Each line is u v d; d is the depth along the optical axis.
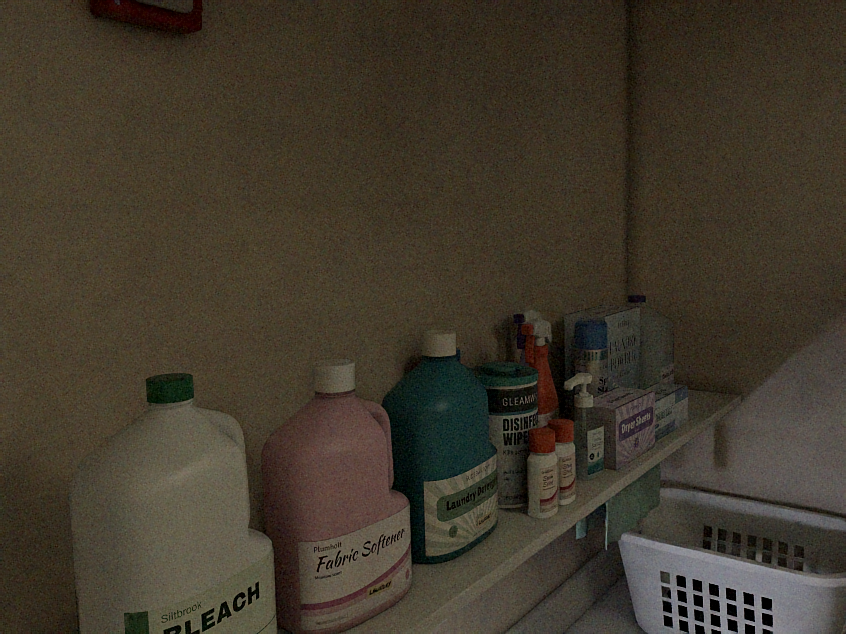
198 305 0.973
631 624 1.836
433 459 1.005
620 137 1.986
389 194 1.261
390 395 1.037
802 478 1.871
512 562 1.046
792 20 1.780
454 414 1.016
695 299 1.972
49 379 0.827
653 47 1.967
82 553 0.682
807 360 1.836
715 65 1.885
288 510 0.838
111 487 0.659
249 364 1.043
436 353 1.058
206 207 0.976
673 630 1.741
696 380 1.993
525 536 1.109
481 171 1.476
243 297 1.029
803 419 1.855
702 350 1.976
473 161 1.453
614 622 1.846
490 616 1.579
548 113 1.676
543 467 1.161
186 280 0.957
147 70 0.902
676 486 2.055
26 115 0.796
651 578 1.738
